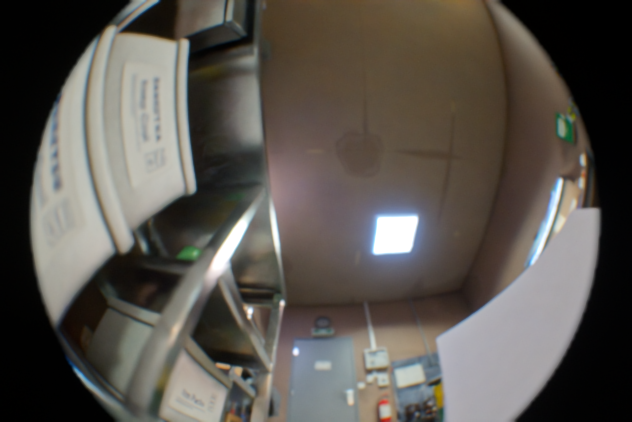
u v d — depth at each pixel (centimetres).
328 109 225.9
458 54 170.6
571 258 13.3
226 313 43.0
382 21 163.7
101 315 42.3
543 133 129.1
